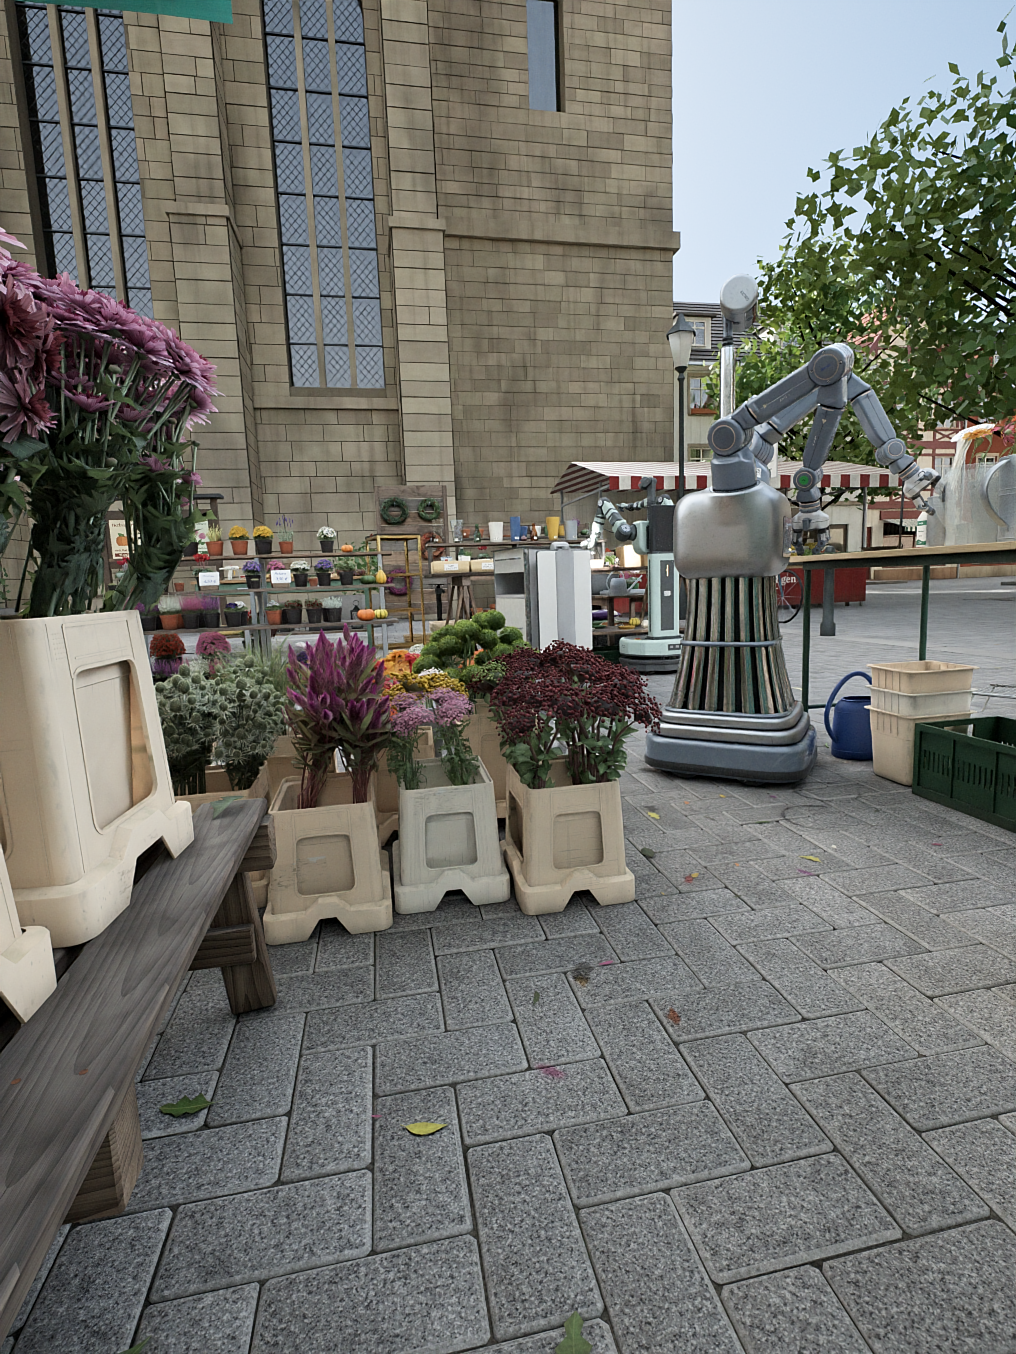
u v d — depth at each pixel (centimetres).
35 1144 40.7
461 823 144.7
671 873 156.0
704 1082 91.7
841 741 243.1
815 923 131.5
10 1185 37.9
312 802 132.4
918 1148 79.8
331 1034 104.3
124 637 78.8
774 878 151.6
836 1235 69.8
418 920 138.6
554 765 163.3
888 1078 90.9
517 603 386.6
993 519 177.3
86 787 67.9
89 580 74.8
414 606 762.4
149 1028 52.0
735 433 202.2
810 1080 91.4
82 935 63.9
